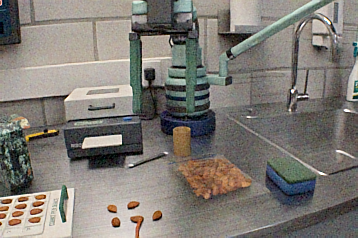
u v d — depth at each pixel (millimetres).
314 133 1032
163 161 643
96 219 433
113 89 775
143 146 734
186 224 421
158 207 466
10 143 486
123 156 674
